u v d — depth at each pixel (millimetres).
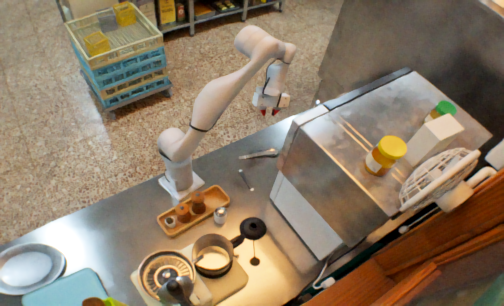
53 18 3144
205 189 1342
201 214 1274
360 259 1477
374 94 959
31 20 3111
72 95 2583
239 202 1324
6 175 2133
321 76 1744
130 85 2357
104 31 2211
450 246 648
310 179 955
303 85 2867
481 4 908
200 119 1005
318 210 1009
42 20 3117
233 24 3276
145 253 1174
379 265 935
